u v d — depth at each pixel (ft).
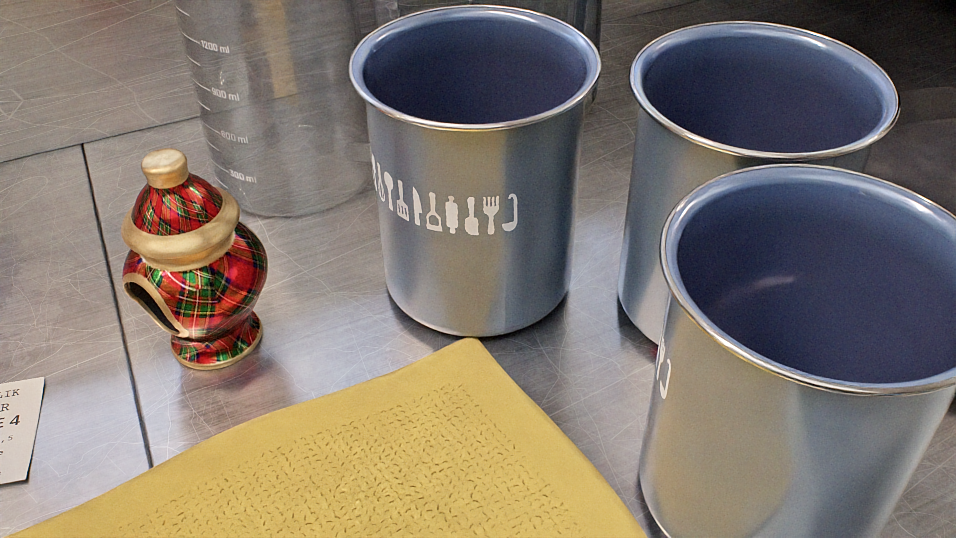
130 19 2.078
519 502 1.419
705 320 1.041
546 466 1.465
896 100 1.391
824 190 1.265
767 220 1.308
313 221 1.976
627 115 2.290
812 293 1.387
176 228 1.444
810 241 1.328
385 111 1.379
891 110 1.375
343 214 1.994
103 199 2.042
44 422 1.562
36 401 1.593
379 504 1.416
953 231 1.166
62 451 1.515
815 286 1.377
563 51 1.601
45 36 2.021
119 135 2.240
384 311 1.762
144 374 1.644
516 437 1.510
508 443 1.502
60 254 1.899
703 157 1.354
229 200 1.531
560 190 1.529
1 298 1.799
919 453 1.129
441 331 1.685
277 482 1.451
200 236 1.458
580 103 1.471
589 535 1.370
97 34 2.067
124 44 2.108
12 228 1.966
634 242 1.595
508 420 1.536
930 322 1.237
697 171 1.376
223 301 1.510
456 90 1.747
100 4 2.029
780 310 1.429
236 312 1.545
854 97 1.515
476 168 1.417
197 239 1.455
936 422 1.089
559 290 1.704
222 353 1.646
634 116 2.286
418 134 1.400
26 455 1.505
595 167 2.120
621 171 2.107
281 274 1.846
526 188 1.467
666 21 2.679
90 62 2.100
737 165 1.333
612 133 2.228
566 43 1.584
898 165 2.085
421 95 1.722
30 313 1.766
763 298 1.416
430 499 1.421
